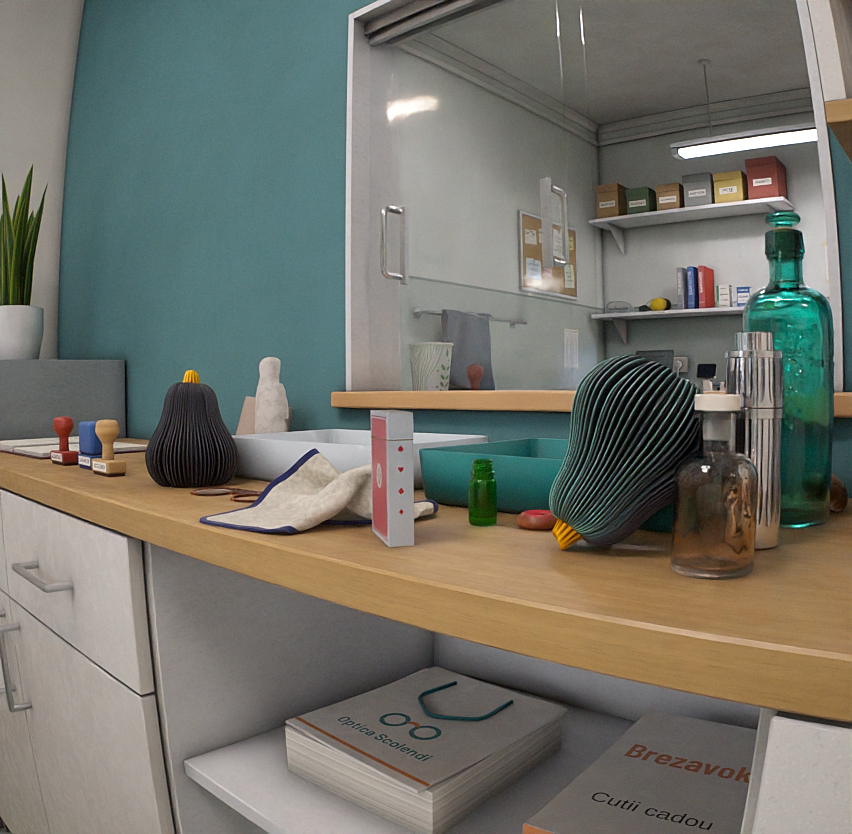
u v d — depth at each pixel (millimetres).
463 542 502
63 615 806
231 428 1320
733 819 455
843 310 633
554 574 409
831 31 397
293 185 1181
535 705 727
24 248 1622
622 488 434
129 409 1610
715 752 562
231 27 1314
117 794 747
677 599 348
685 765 545
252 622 763
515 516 601
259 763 696
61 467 968
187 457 769
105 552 700
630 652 318
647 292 4102
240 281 1288
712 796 491
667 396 428
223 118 1327
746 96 3549
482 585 390
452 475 649
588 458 449
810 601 326
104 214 1703
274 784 654
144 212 1549
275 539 512
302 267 1168
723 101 3654
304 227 1163
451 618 390
